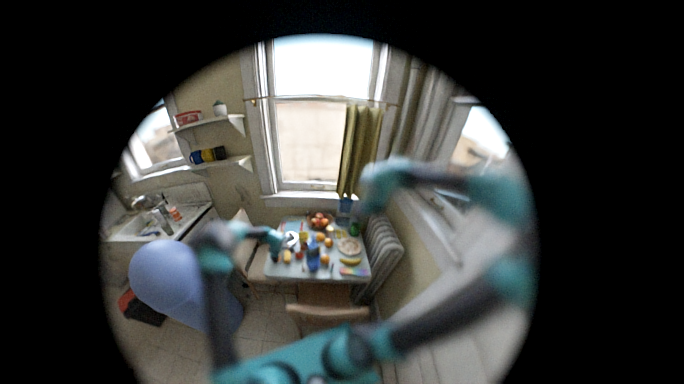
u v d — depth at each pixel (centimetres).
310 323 95.9
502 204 13.9
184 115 55.6
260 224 146.9
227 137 83.8
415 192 90.6
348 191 108.8
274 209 133.0
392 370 91.8
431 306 62.8
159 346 103.8
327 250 103.4
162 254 60.4
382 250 89.9
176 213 92.9
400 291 96.3
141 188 103.4
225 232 39.4
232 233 42.7
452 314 20.4
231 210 133.1
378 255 100.0
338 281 89.3
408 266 88.8
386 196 37.1
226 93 62.0
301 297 109.1
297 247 104.5
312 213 123.1
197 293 78.6
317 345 55.5
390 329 33.2
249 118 74.7
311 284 117.3
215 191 116.6
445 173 22.9
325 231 118.2
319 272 90.2
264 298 153.4
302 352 53.4
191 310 77.6
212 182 109.7
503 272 13.6
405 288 90.5
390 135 82.4
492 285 15.2
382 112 68.8
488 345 32.8
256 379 31.0
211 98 62.6
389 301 111.1
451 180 21.9
